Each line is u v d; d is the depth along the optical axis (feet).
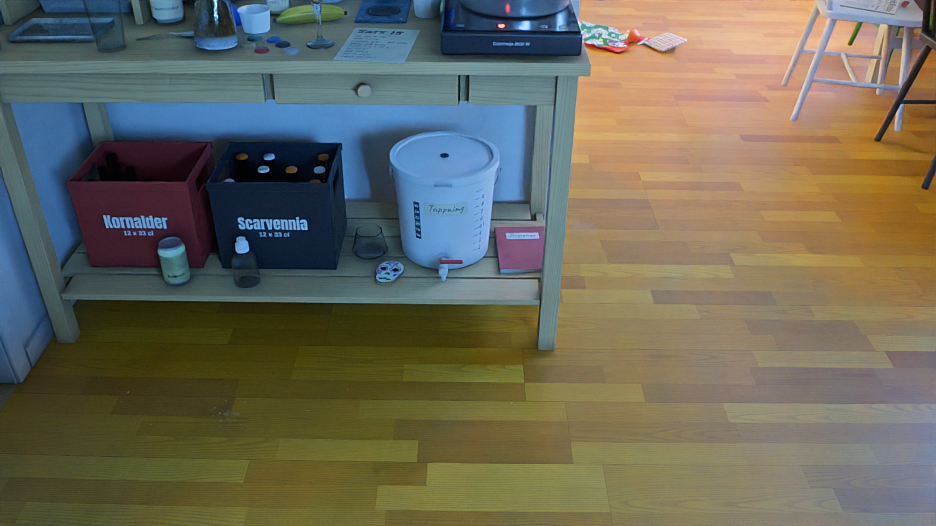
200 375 6.790
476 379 6.779
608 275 8.032
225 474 5.913
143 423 6.325
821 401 6.577
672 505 5.710
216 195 6.759
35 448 6.092
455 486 5.844
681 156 10.182
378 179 8.225
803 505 5.707
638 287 7.869
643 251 8.392
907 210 9.131
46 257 6.615
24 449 6.082
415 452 6.108
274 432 6.264
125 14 6.460
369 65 5.608
